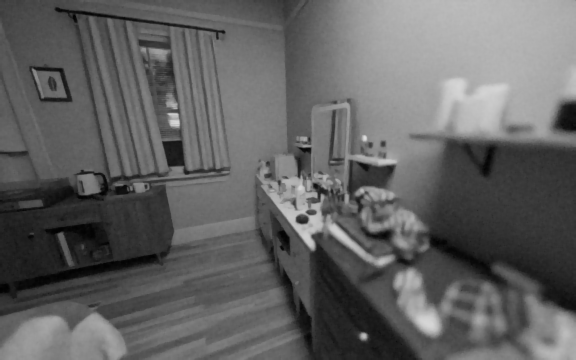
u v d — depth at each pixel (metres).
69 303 0.930
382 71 1.072
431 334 0.476
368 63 1.158
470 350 0.442
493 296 0.522
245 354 1.241
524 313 0.473
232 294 1.683
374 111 1.157
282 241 1.636
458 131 0.593
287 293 1.684
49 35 1.662
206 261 2.098
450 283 0.610
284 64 2.370
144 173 1.995
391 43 1.001
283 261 1.661
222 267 2.006
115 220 1.768
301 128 2.144
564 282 0.568
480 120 0.580
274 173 2.197
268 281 1.816
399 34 0.955
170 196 2.277
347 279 0.674
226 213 2.555
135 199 1.783
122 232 1.810
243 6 2.089
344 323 0.760
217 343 1.306
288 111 2.448
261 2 2.137
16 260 1.595
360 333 0.609
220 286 1.769
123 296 1.681
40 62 1.680
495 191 0.687
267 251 2.247
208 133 2.195
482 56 0.679
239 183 2.521
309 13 1.715
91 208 1.686
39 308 0.874
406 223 0.706
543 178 0.582
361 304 0.644
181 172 2.325
